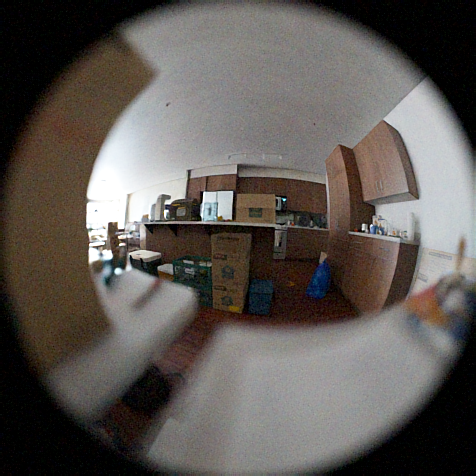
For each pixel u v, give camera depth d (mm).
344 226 1532
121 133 958
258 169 3621
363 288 905
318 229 3200
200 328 989
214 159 3123
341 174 1428
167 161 2846
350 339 76
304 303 1426
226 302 1309
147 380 200
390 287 476
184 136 1848
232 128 1756
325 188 3294
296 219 3896
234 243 1207
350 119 712
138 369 67
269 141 2135
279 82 564
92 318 59
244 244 1193
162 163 2897
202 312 1248
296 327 1004
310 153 2264
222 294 1307
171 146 2123
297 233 3357
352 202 1318
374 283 729
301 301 1483
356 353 51
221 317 1201
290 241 3416
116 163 1889
